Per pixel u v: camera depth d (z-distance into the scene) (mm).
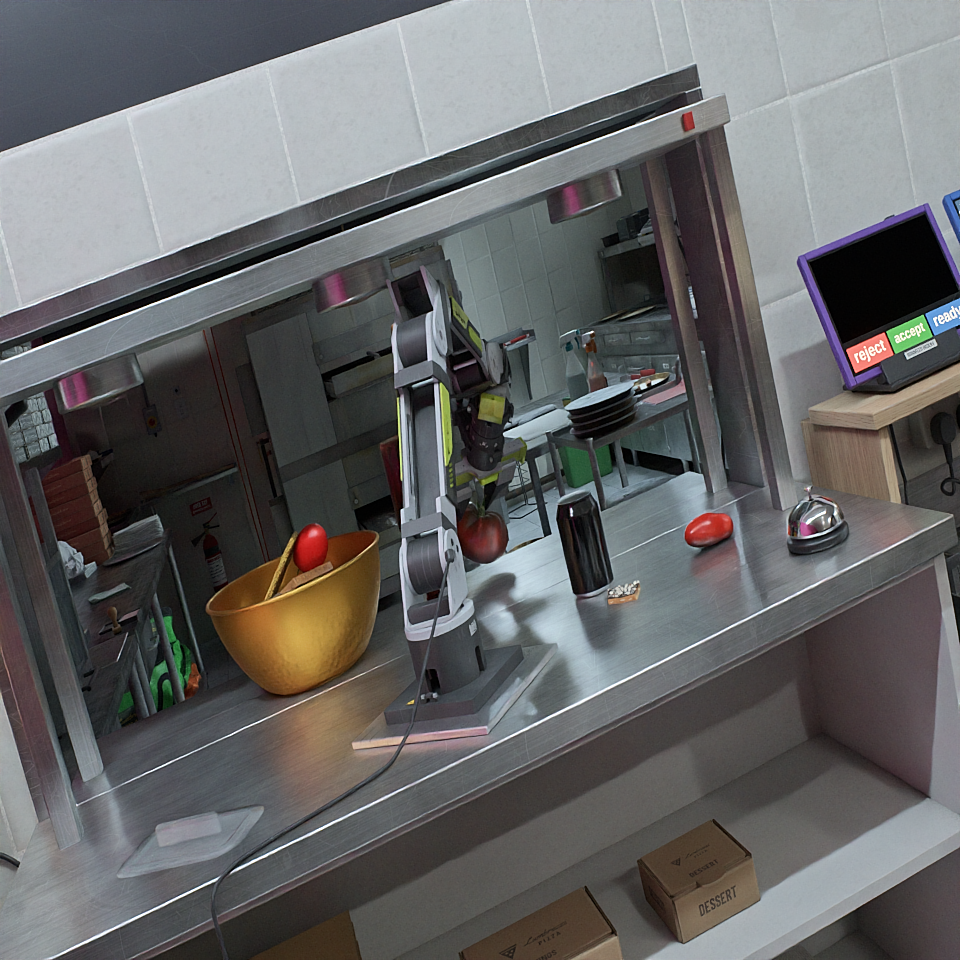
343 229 7993
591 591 1565
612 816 1732
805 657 1805
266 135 1553
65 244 1492
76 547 5545
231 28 1535
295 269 1407
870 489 1619
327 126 1574
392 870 1644
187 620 5970
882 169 1810
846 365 1619
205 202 1537
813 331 1794
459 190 1456
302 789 1295
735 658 1291
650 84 1692
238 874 1155
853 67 1786
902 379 1609
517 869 1696
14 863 1510
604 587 1568
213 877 1154
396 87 1596
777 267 1771
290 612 1564
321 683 1650
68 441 7581
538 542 1978
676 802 1759
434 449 1462
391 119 1597
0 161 1465
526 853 1698
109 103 1500
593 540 1559
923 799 1536
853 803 1592
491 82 1632
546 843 1706
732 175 1572
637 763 1737
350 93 1580
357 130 1585
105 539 5676
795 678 1802
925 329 1657
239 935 1591
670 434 7155
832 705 1763
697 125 1538
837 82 1780
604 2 1669
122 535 5713
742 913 1450
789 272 1777
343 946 1485
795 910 1415
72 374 1445
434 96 1611
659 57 1698
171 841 1288
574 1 1657
